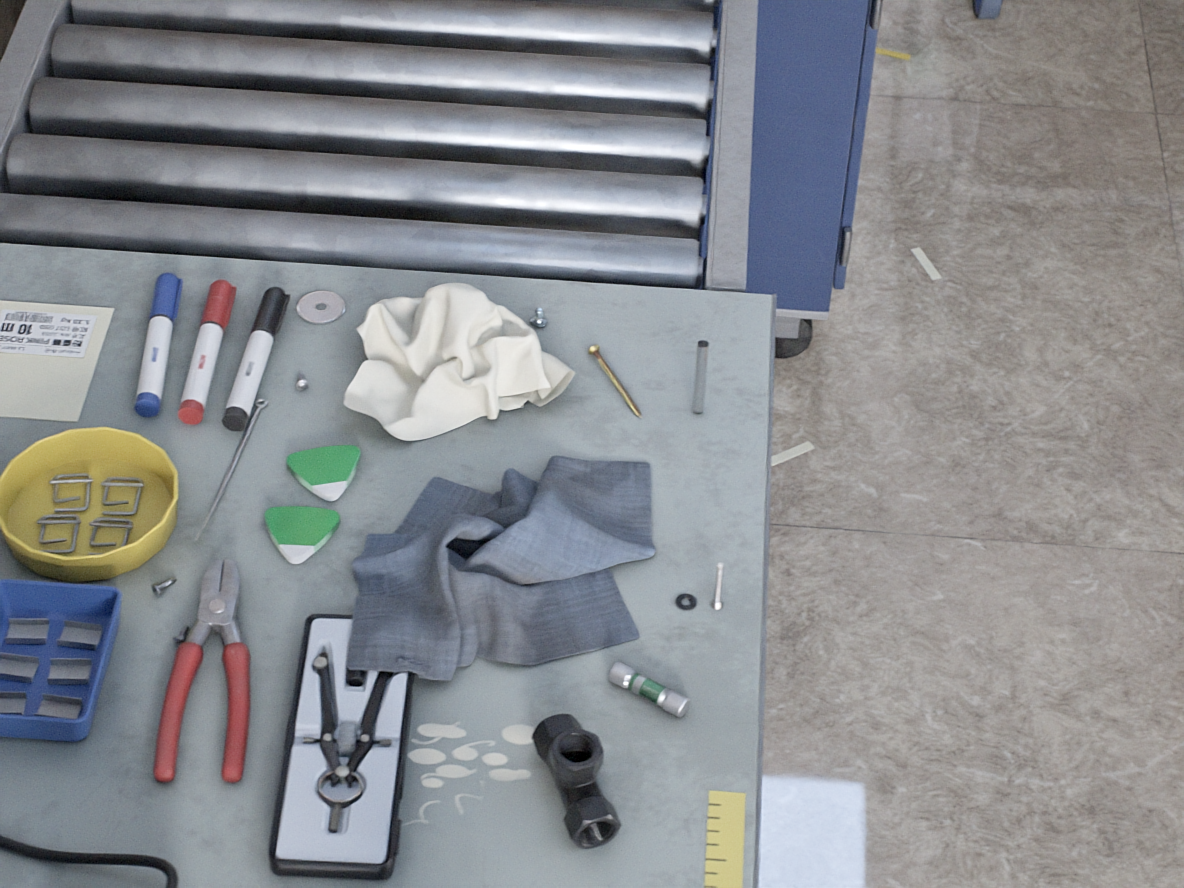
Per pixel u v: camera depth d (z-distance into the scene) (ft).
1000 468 8.866
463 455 5.395
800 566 8.496
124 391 5.514
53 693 4.872
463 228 5.959
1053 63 10.671
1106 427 9.034
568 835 4.668
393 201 6.114
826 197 8.514
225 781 4.739
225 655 4.909
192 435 5.419
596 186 6.093
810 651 8.219
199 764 4.766
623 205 6.085
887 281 9.596
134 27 6.690
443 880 4.586
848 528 8.632
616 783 4.759
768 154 8.396
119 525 5.176
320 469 5.320
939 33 10.811
